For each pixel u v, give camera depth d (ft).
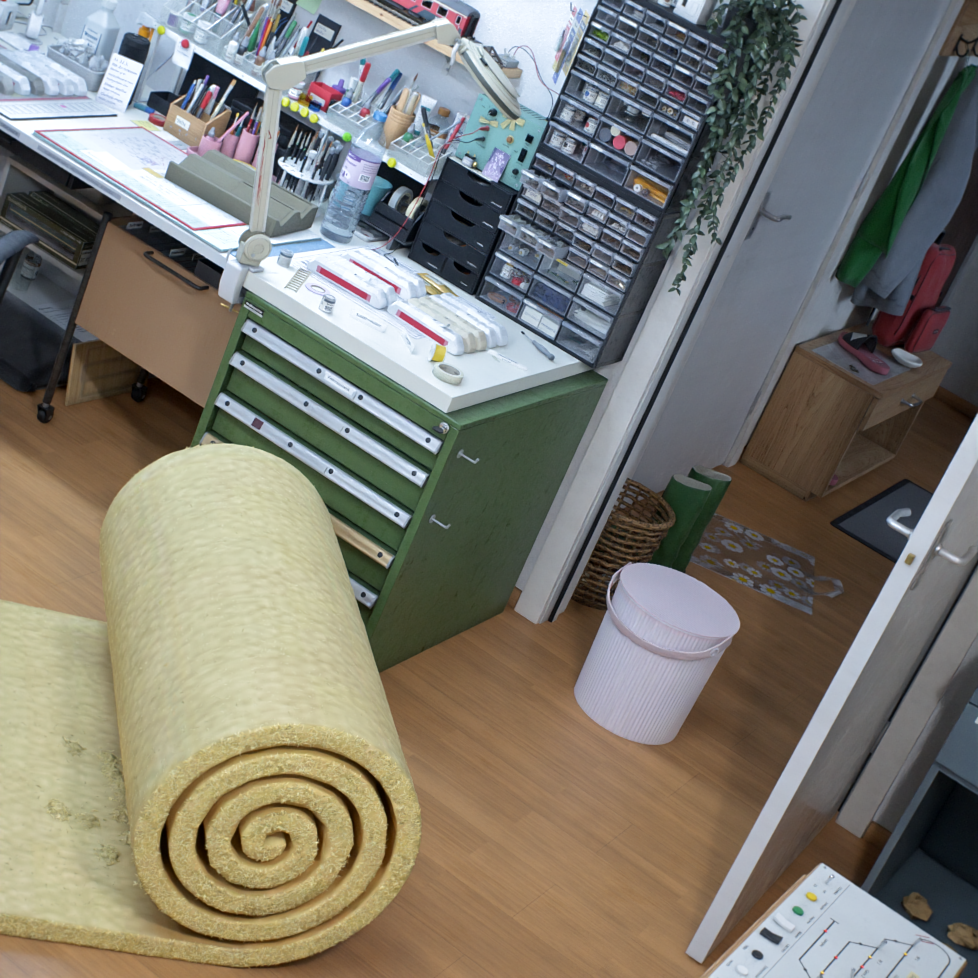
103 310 16.179
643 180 15.345
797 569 20.235
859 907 9.608
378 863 11.467
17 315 17.635
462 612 16.084
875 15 18.288
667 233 15.452
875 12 18.243
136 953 11.411
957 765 13.458
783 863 14.534
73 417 17.099
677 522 18.124
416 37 14.277
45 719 12.810
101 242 16.062
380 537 14.593
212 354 15.713
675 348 16.071
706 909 14.088
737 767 16.101
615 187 15.325
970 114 21.319
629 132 15.527
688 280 15.700
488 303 16.061
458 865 13.405
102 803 12.276
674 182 15.093
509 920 13.076
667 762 15.735
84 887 11.524
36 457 16.213
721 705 16.961
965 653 15.127
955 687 15.271
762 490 21.908
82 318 16.304
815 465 21.971
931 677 15.295
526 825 14.157
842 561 20.949
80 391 17.327
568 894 13.599
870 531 22.008
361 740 11.013
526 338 15.739
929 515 12.066
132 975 11.252
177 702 11.268
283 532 12.758
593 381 15.853
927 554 12.194
